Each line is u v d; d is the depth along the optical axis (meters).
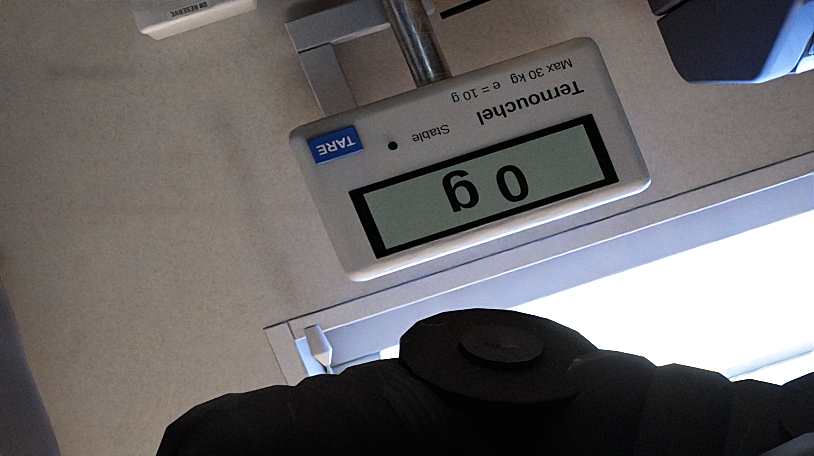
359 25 0.616
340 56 0.640
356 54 0.641
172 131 0.638
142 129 0.638
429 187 0.547
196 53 0.637
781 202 0.753
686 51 0.534
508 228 0.552
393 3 0.562
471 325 0.056
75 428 0.645
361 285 0.648
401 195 0.546
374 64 0.641
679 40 0.537
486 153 0.547
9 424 0.567
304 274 0.646
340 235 0.548
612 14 0.646
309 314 0.647
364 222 0.547
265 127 0.641
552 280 0.749
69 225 0.639
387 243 0.547
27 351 0.642
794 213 0.754
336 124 0.545
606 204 0.652
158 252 0.642
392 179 0.546
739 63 0.473
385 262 0.549
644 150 0.651
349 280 0.648
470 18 0.642
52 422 0.645
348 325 0.744
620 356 0.053
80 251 0.640
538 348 0.053
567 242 0.651
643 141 0.651
